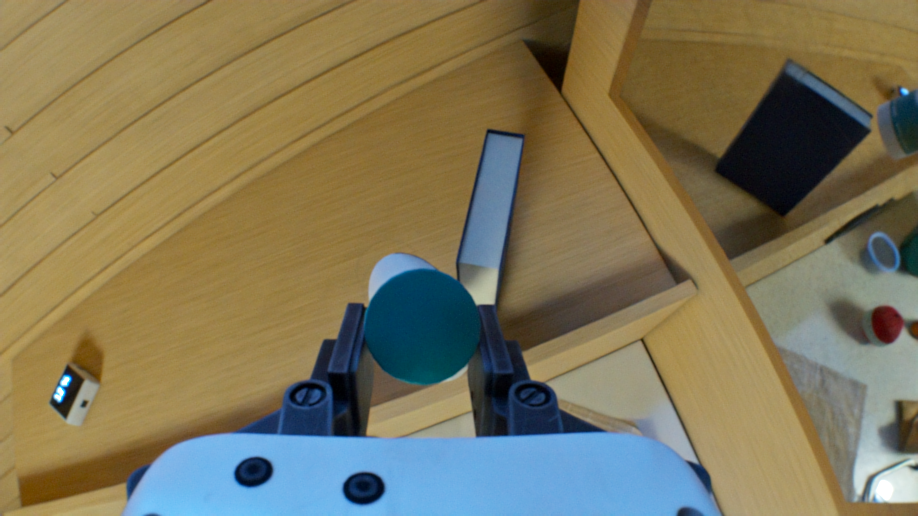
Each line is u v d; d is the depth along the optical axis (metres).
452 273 0.473
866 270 0.221
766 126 0.268
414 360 0.122
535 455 0.071
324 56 0.461
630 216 0.502
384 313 0.122
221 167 0.479
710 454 0.500
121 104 0.346
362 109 0.554
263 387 0.422
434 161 0.532
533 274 0.473
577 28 0.480
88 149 0.354
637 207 0.506
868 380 0.235
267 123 0.479
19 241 0.348
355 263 0.478
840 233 0.235
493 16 0.563
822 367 0.277
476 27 0.562
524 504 0.062
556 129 0.553
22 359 0.422
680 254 0.451
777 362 0.330
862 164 0.204
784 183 0.270
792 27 0.215
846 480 0.267
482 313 0.141
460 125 0.556
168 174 0.436
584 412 0.554
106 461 0.380
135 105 0.357
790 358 0.311
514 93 0.579
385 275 0.178
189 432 0.400
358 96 0.534
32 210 0.341
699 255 0.418
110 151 0.369
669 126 0.375
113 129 0.360
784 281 0.298
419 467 0.067
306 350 0.439
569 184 0.519
